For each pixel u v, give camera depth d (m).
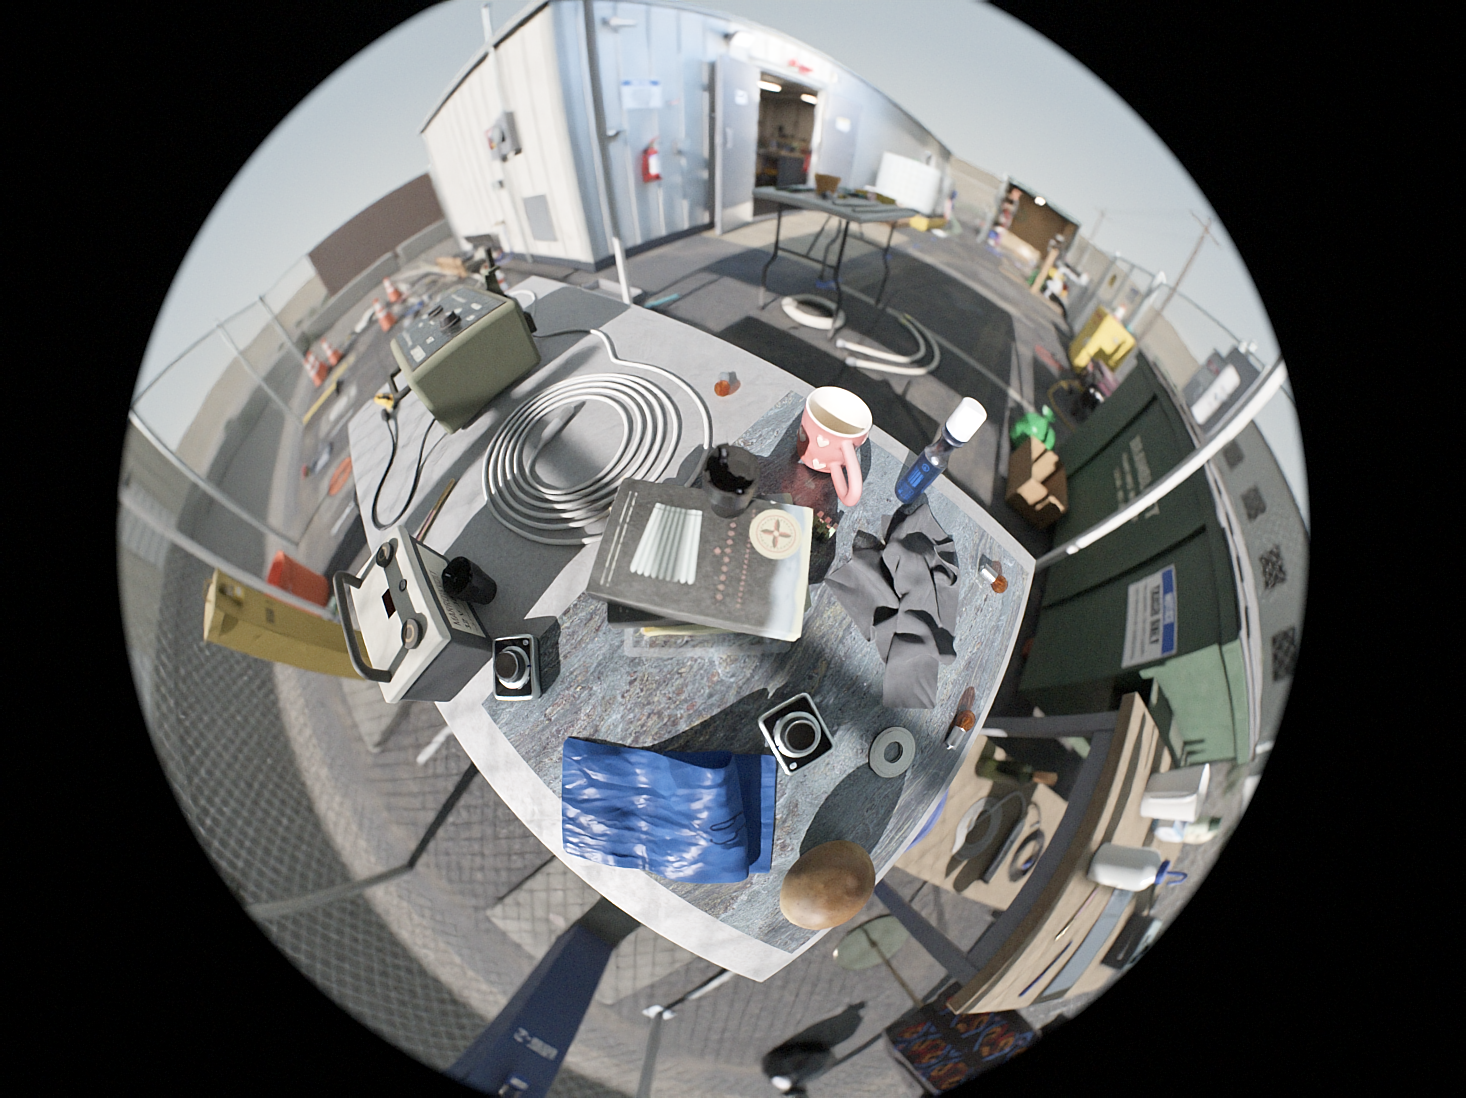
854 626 0.314
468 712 0.271
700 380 0.454
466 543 0.351
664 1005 0.397
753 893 0.203
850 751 0.264
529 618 0.317
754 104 1.379
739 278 2.030
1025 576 0.330
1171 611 0.288
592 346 0.498
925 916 0.546
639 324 0.523
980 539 0.353
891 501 0.373
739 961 0.160
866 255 2.486
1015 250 5.194
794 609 0.257
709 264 2.153
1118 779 0.170
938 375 1.627
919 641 0.279
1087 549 0.804
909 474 0.337
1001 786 0.636
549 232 1.981
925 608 0.299
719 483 0.261
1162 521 0.405
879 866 0.206
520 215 1.946
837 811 0.239
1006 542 0.352
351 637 0.169
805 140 4.472
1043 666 0.772
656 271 2.105
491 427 0.428
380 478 0.400
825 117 1.828
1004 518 1.227
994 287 2.732
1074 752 0.735
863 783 0.249
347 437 1.533
